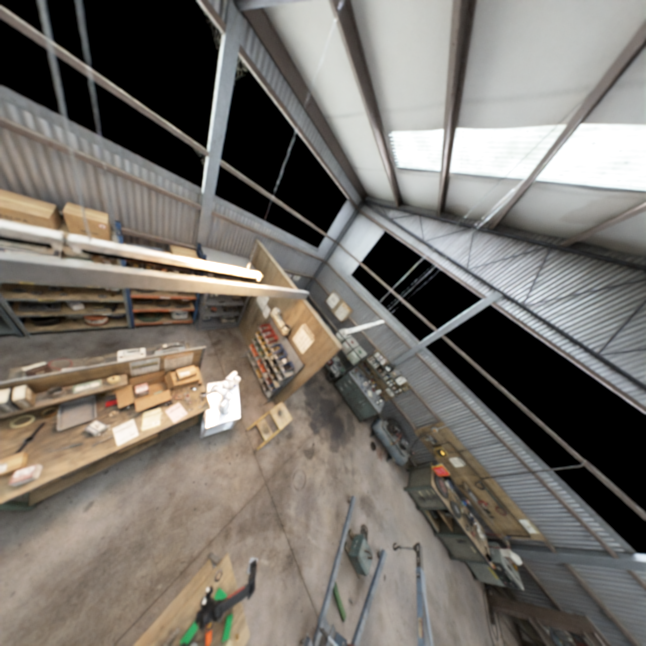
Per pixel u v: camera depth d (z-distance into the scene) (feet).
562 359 8.949
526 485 10.256
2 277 2.648
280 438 10.402
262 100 7.163
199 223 8.969
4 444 4.148
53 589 4.400
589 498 8.747
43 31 4.146
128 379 6.054
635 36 2.882
